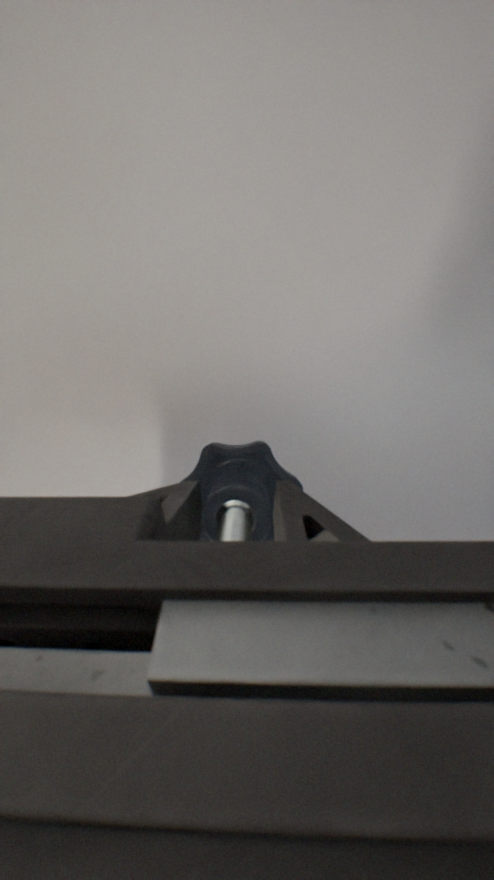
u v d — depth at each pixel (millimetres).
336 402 172
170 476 204
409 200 132
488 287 142
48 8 117
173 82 123
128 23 117
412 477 186
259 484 102
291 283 150
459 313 148
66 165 139
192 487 82
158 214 143
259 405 177
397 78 116
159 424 189
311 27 113
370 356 160
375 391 167
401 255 140
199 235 145
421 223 134
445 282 143
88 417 192
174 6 114
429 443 176
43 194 144
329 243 141
